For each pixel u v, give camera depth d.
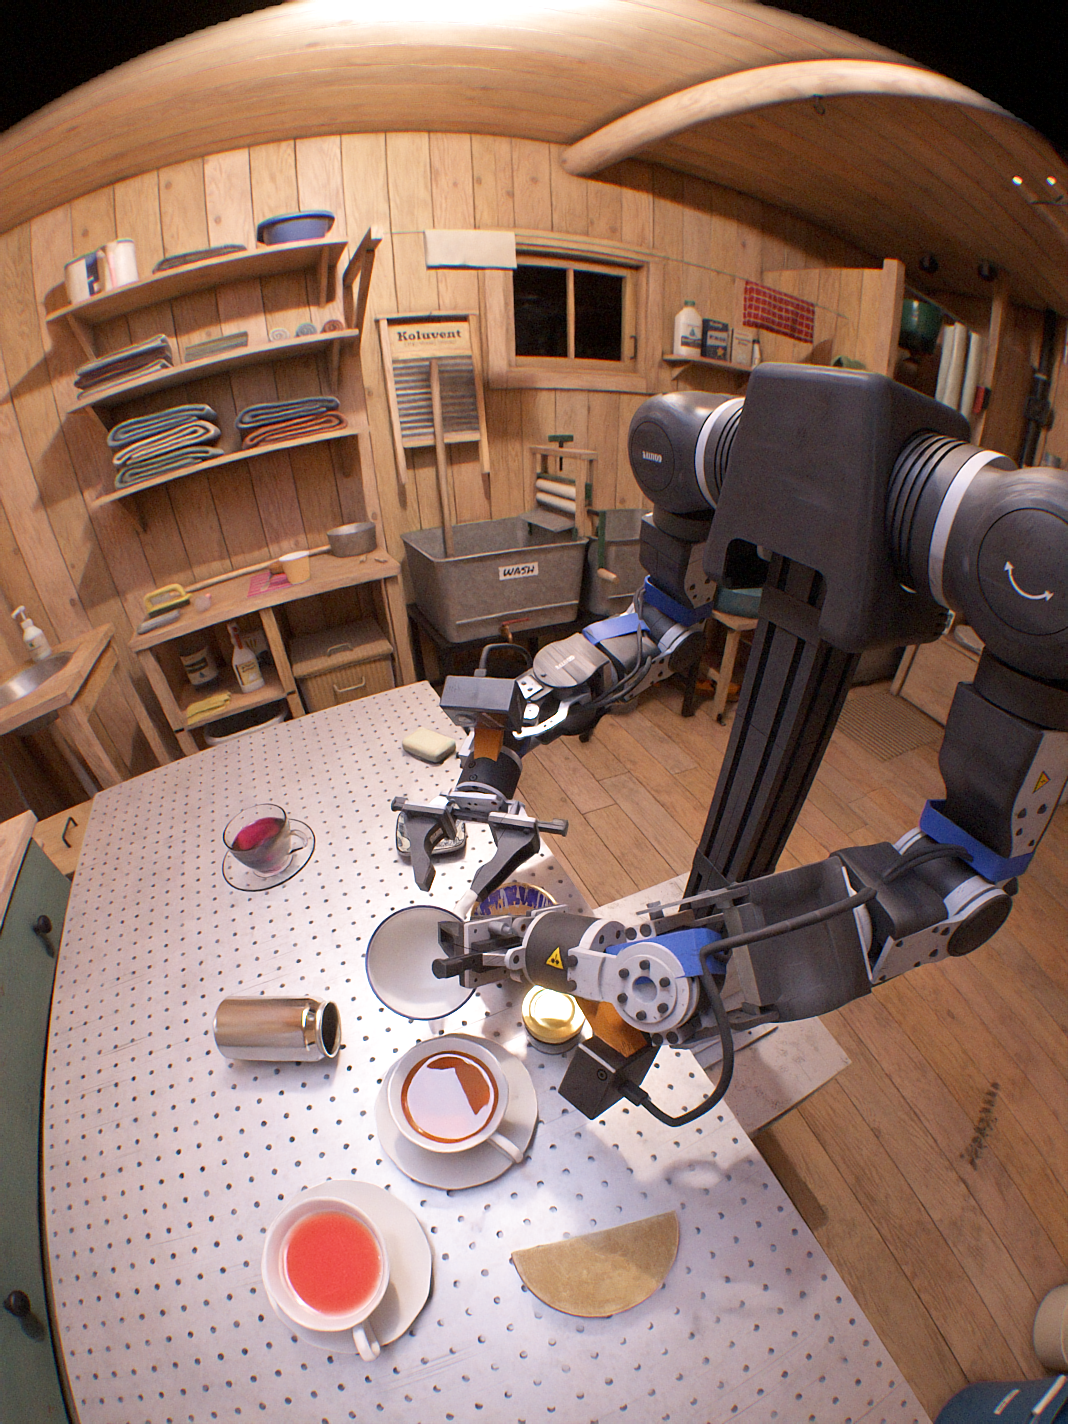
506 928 0.354
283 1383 0.295
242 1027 0.454
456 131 0.579
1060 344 0.835
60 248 0.433
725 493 0.287
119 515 1.195
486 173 0.747
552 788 1.868
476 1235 0.389
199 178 0.467
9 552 1.065
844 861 0.301
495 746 0.483
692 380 1.539
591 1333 0.331
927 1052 1.139
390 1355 0.319
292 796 0.779
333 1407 0.286
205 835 0.729
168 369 0.821
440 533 1.670
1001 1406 0.433
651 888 0.937
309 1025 0.458
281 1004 0.469
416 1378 0.307
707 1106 0.274
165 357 0.801
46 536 1.106
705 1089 0.467
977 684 0.219
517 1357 0.320
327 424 1.146
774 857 0.498
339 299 0.990
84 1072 0.474
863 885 0.286
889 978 0.294
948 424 0.180
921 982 1.278
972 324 1.164
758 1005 0.300
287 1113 0.461
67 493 1.054
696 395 0.293
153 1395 0.267
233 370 1.039
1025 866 0.256
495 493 1.687
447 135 0.592
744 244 1.074
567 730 0.571
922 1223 0.863
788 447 0.227
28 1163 0.430
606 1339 0.327
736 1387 0.289
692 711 2.212
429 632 1.631
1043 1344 0.562
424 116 0.472
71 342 0.714
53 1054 0.485
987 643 0.190
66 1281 0.321
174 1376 0.283
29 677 1.066
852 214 0.774
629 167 0.778
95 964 0.574
